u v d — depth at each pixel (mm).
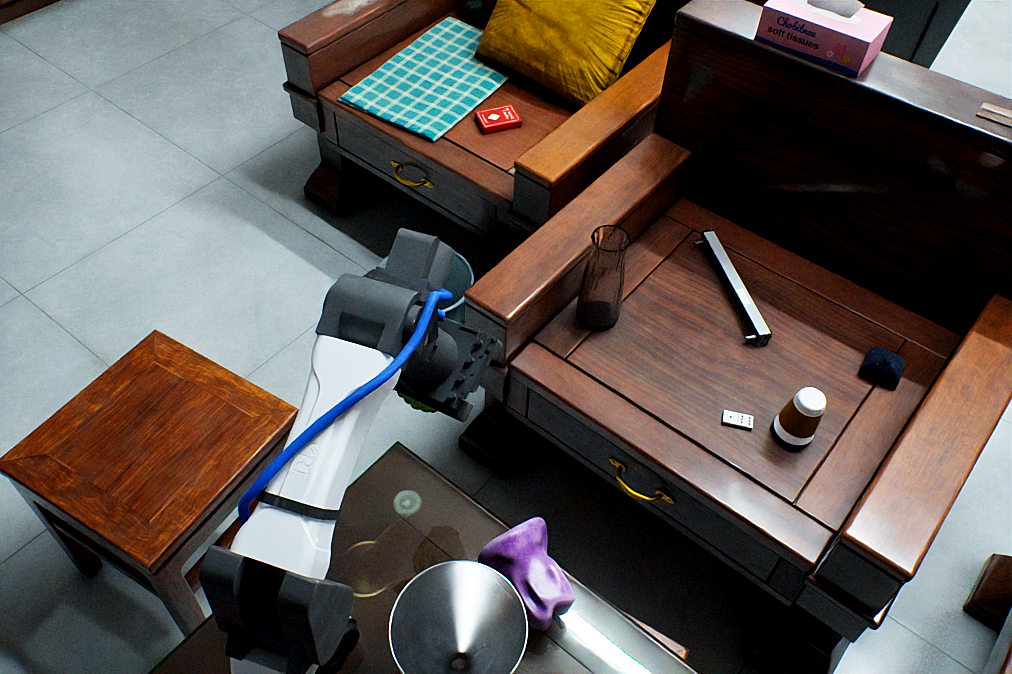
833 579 1307
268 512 662
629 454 1474
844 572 1280
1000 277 1517
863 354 1595
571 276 1605
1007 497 1858
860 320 1648
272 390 1987
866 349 1602
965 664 1629
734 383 1544
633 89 1914
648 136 1807
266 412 1477
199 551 1730
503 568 1061
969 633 1667
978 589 1686
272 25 2977
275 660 716
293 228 2336
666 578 1716
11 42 2854
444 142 1969
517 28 2034
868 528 1233
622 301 1670
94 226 2319
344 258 2267
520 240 1891
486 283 1522
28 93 2684
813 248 1729
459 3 2347
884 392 1539
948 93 1455
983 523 1816
